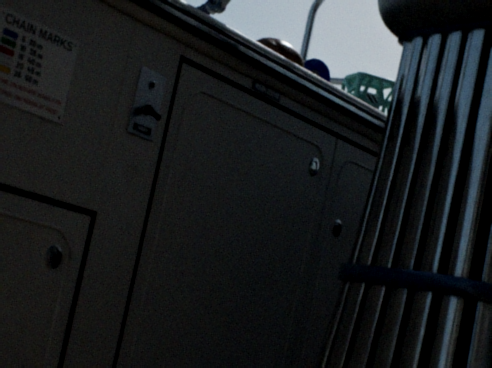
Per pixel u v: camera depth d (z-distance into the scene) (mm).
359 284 1744
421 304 1626
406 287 1650
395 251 1710
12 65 1600
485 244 1631
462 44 1713
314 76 2167
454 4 1687
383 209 1755
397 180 1738
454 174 1647
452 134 1669
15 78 1606
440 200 1653
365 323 1706
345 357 1731
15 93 1609
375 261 1728
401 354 1626
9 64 1595
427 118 1735
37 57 1634
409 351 1617
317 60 2357
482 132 1639
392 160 1762
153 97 1833
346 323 1742
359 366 1688
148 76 1819
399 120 1773
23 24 1608
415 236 1673
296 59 2219
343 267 1783
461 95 1675
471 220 1616
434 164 1686
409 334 1626
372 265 1746
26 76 1622
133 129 1804
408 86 1775
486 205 1640
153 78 1828
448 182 1651
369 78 2493
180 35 1857
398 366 1624
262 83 2058
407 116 1770
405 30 1803
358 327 1716
